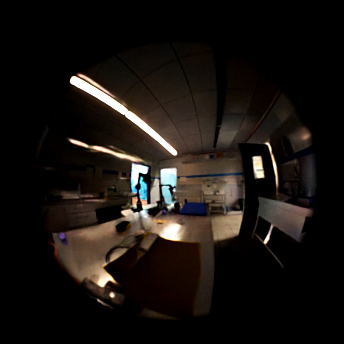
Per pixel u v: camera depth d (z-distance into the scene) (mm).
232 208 2113
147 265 125
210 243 227
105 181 1391
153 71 267
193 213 600
